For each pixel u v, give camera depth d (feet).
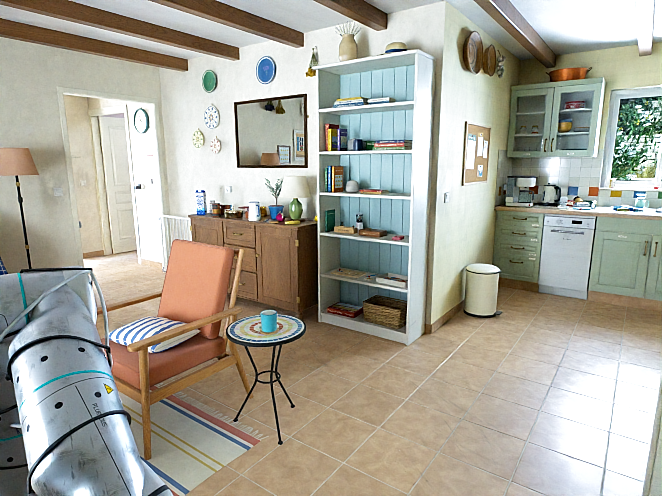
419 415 7.813
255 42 13.292
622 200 14.600
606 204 14.889
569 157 15.312
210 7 9.726
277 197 13.170
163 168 17.148
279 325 7.331
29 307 1.906
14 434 2.081
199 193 14.241
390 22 10.755
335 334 11.492
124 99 15.574
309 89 12.538
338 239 12.641
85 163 20.296
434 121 10.508
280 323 7.422
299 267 11.971
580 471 6.390
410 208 10.115
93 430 1.531
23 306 1.961
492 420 7.654
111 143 20.933
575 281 14.129
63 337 1.768
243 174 14.736
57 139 13.959
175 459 6.659
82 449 1.473
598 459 6.644
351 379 9.114
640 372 9.369
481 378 9.135
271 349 10.587
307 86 12.562
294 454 6.784
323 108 11.363
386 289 12.023
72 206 14.522
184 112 16.045
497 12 9.538
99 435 1.528
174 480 6.220
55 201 14.118
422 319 11.336
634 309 13.340
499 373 9.348
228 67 14.322
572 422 7.587
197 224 14.242
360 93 11.505
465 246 13.076
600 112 14.029
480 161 13.193
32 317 1.969
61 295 2.019
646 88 14.068
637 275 13.139
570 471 6.390
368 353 10.346
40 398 1.588
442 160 10.826
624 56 13.957
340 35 11.646
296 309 12.203
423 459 6.659
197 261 8.121
